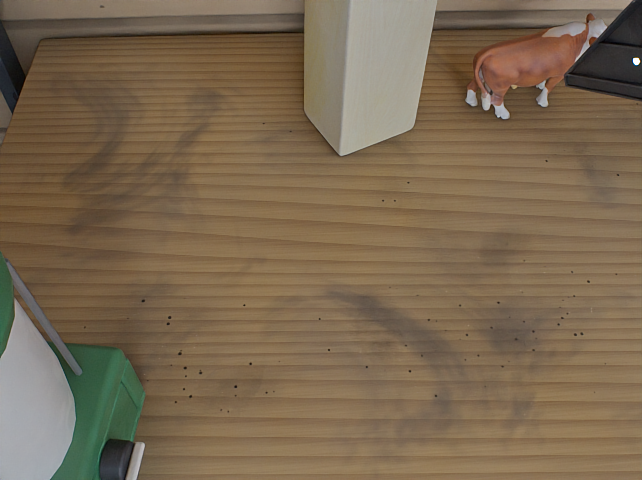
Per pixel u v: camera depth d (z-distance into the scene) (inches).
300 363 16.09
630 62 16.14
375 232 18.80
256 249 18.31
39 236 18.41
